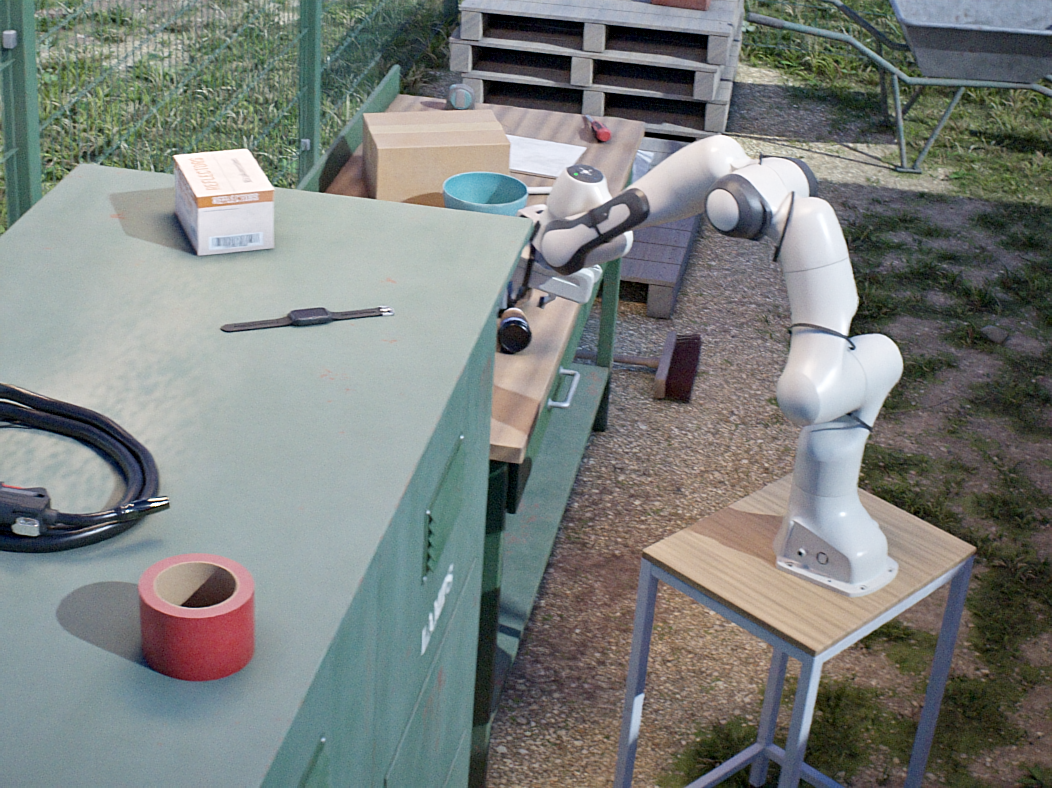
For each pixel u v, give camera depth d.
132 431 2.179
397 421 2.219
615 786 3.330
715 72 6.742
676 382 5.212
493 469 3.323
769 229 2.995
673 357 5.387
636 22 6.783
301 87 6.148
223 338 2.406
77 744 1.644
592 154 4.572
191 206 2.647
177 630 1.720
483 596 3.429
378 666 2.265
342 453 2.147
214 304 2.496
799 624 2.926
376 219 2.770
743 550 3.130
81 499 2.037
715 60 6.762
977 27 6.616
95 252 2.638
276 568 1.925
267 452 2.144
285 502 2.046
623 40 7.004
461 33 6.950
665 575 3.102
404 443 2.171
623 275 5.715
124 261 2.613
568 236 3.268
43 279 2.552
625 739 3.278
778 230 2.982
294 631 1.823
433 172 4.180
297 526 2.001
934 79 6.815
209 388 2.282
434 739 2.756
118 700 1.708
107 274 2.573
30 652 1.772
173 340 2.396
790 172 3.041
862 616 2.943
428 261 2.638
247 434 2.181
